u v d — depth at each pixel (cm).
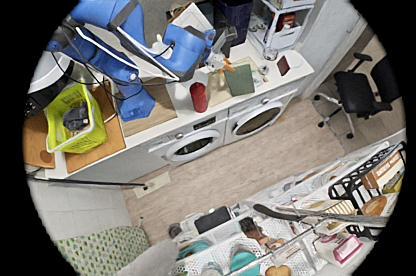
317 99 200.1
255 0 103.8
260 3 107.5
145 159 135.2
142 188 170.8
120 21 35.5
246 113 124.8
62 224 82.1
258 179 174.3
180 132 106.9
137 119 94.0
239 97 99.7
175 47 52.5
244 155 182.9
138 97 83.0
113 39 96.0
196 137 117.0
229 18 91.3
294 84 115.2
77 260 68.1
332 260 43.6
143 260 32.7
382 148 67.4
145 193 169.4
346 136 188.2
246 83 83.7
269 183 172.8
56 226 76.7
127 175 150.2
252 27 111.2
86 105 80.9
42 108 62.0
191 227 148.7
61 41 32.7
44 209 73.4
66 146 69.9
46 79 56.6
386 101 134.4
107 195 142.6
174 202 167.6
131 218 162.4
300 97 203.9
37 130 82.1
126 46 42.3
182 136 108.3
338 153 182.2
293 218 35.2
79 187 111.9
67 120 77.1
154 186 171.7
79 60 50.6
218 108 97.4
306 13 91.1
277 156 182.2
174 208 165.7
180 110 97.3
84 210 106.8
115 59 59.5
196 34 50.0
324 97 193.6
